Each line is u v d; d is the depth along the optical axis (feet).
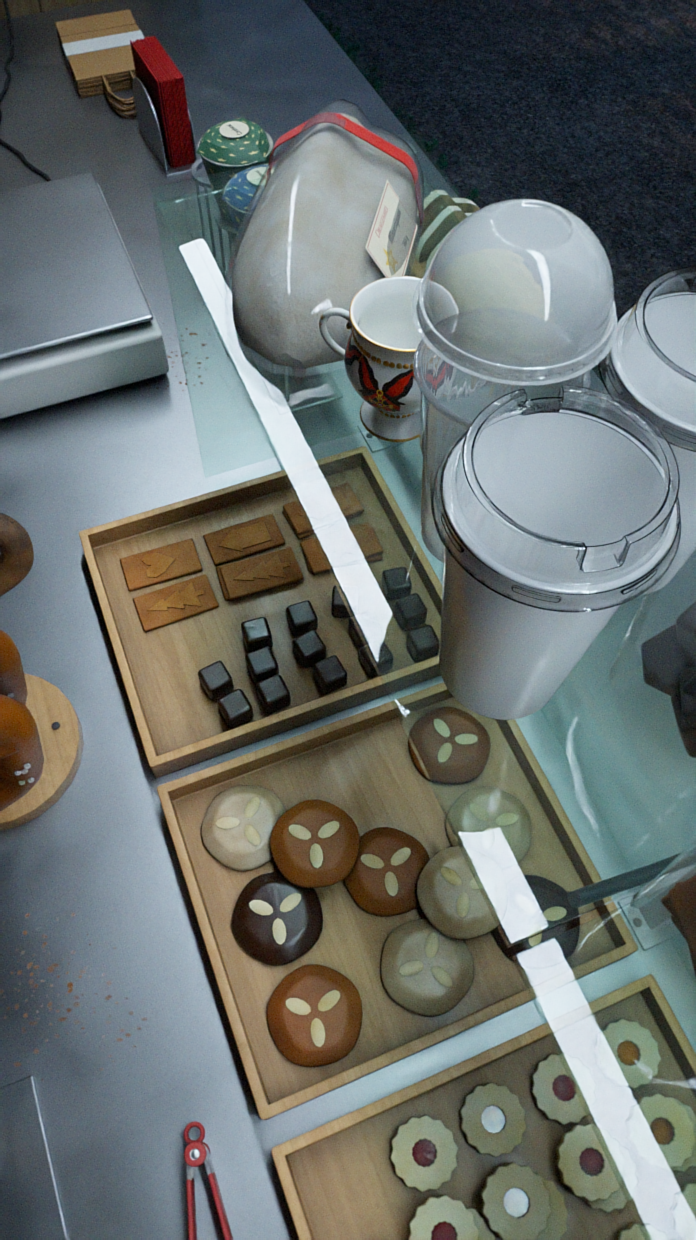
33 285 3.266
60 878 2.441
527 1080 2.178
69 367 3.186
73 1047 2.221
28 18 4.920
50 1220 2.016
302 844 2.381
